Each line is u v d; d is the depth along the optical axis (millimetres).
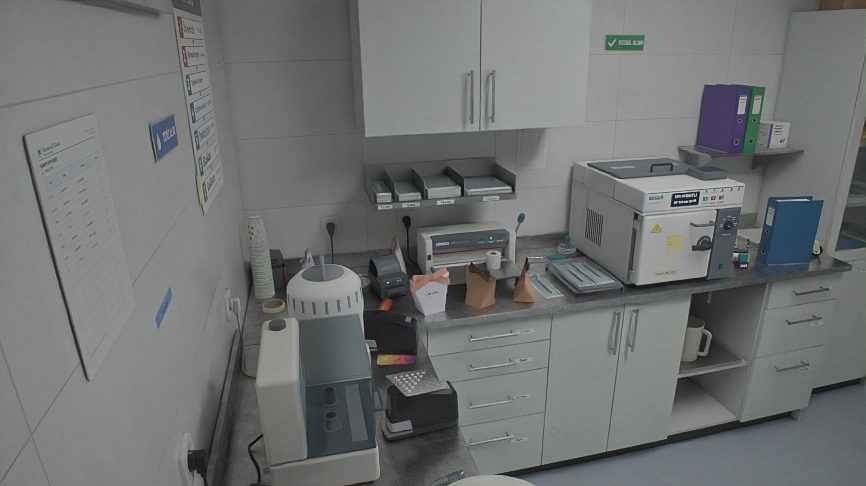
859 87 2258
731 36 2527
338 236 2406
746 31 2536
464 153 2414
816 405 2826
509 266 2280
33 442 502
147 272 916
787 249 2358
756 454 2502
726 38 2524
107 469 665
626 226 2141
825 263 2388
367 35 1857
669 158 2505
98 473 638
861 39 2222
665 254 2111
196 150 1406
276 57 2108
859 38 2230
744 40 2549
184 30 1372
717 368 2456
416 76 1941
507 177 2314
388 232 2454
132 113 908
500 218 2560
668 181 2140
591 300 2093
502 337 2041
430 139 2358
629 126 2558
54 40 627
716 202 2087
